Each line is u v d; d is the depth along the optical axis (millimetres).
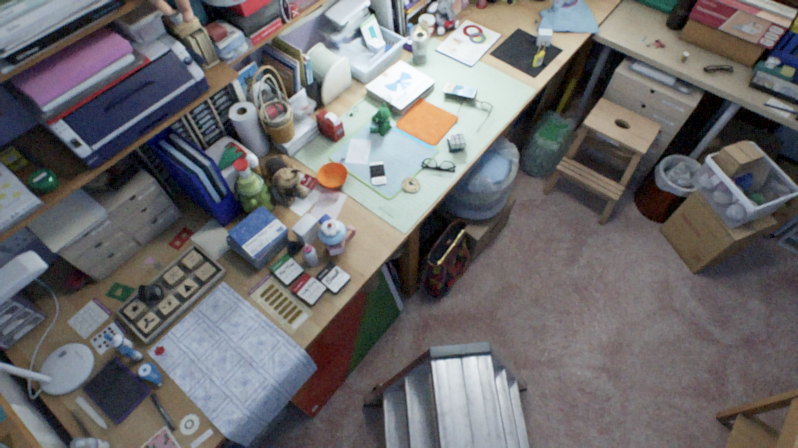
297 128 1924
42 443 1306
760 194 2219
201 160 1532
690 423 2095
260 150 1888
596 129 2354
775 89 2178
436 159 1921
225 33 1479
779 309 2383
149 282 1595
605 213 2560
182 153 1644
